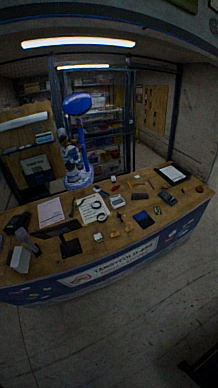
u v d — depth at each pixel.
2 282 0.396
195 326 0.768
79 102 1.071
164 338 0.694
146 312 0.939
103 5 0.530
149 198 1.141
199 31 0.967
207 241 1.668
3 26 0.316
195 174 2.872
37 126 1.561
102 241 0.784
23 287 0.494
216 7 0.841
